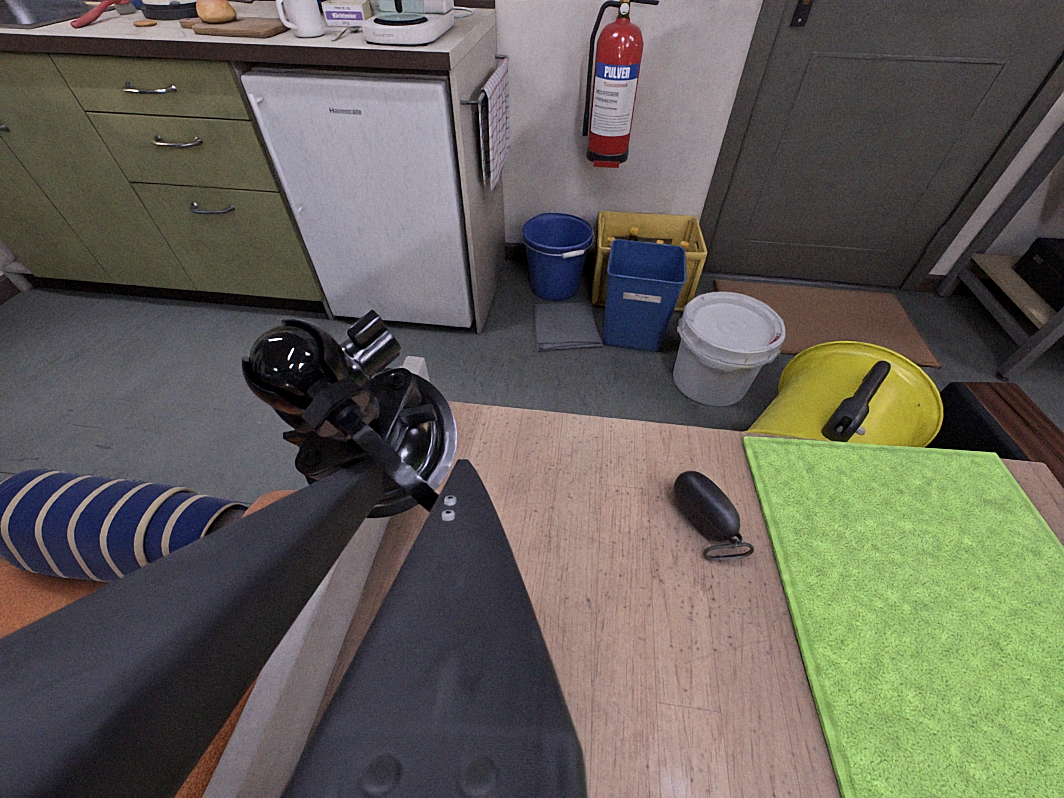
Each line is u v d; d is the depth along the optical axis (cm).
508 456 44.0
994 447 119.2
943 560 37.1
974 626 33.8
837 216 183.7
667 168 178.4
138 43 116.6
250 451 141.5
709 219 189.7
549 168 184.1
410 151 129.7
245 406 153.6
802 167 172.3
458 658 7.1
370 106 122.5
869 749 28.9
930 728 29.7
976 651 32.7
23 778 5.4
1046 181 165.4
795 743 29.4
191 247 164.2
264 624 9.7
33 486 65.8
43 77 127.9
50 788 5.5
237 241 159.8
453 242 149.1
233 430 146.8
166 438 144.5
